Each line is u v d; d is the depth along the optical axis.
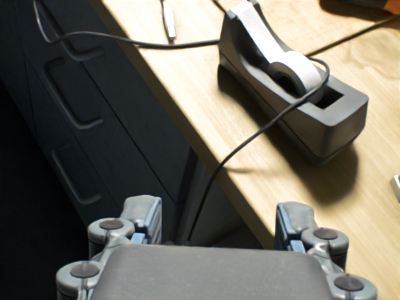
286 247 0.184
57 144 1.210
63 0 0.783
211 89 0.557
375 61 0.612
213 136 0.527
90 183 1.090
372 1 0.630
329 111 0.487
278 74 0.533
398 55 0.623
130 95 0.706
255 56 0.540
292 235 0.182
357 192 0.518
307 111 0.492
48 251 1.374
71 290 0.143
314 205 0.503
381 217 0.507
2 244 1.366
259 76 0.528
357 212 0.506
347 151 0.541
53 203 1.444
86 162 1.049
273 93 0.515
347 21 0.633
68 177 1.062
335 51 0.611
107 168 0.939
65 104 0.853
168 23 0.584
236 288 0.072
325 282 0.075
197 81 0.560
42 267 1.351
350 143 0.531
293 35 0.608
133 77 0.673
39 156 1.511
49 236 1.395
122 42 0.598
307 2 0.640
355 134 0.512
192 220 0.778
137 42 0.569
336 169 0.528
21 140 1.529
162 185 0.742
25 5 0.973
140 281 0.073
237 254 0.081
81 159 1.074
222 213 0.833
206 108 0.544
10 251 1.360
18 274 1.333
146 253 0.081
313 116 0.486
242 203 0.507
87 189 1.134
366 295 0.141
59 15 0.827
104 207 1.070
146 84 0.647
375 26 0.643
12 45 1.201
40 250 1.372
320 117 0.483
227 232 0.934
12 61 1.271
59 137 1.164
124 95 0.725
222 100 0.552
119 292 0.070
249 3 0.532
